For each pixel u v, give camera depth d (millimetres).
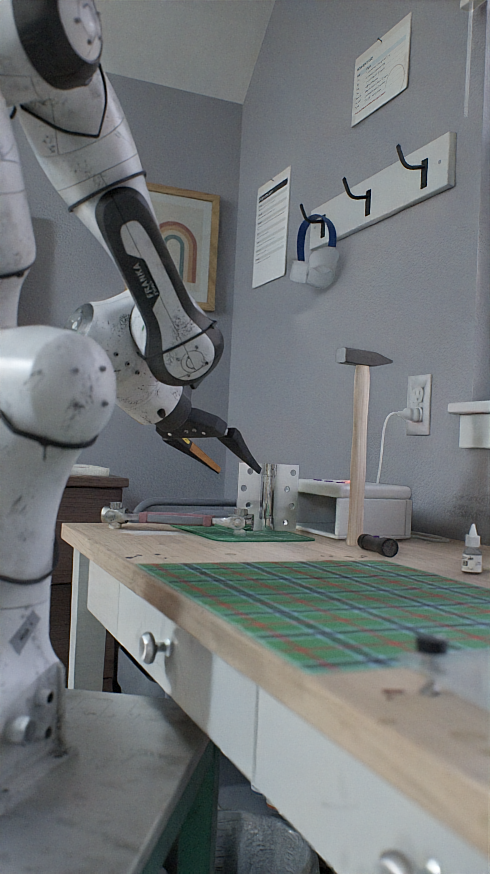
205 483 2353
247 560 956
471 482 1313
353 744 414
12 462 636
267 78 2237
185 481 2328
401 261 1545
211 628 620
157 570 842
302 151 1995
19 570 664
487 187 1339
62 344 621
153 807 605
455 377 1368
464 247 1364
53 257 2178
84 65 689
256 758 611
